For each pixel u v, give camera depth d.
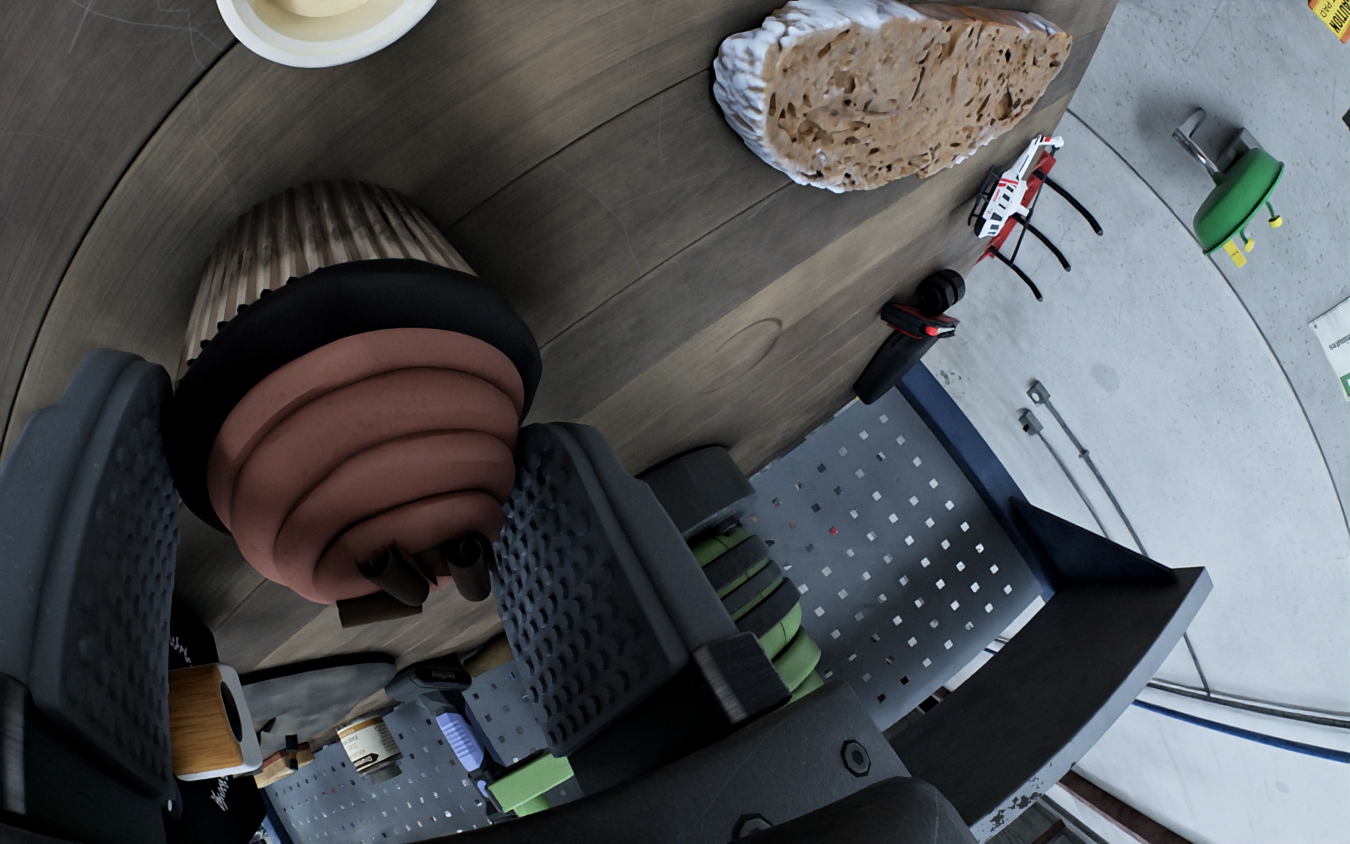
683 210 0.126
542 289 0.120
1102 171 0.932
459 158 0.076
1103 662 0.304
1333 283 0.359
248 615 0.145
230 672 0.087
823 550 0.608
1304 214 0.379
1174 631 0.257
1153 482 1.302
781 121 0.100
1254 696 0.834
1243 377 0.753
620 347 0.167
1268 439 0.709
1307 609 0.576
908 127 0.127
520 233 0.100
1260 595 0.818
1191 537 1.162
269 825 0.551
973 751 0.349
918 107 0.119
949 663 0.533
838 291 0.251
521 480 0.080
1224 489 0.942
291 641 0.191
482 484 0.064
